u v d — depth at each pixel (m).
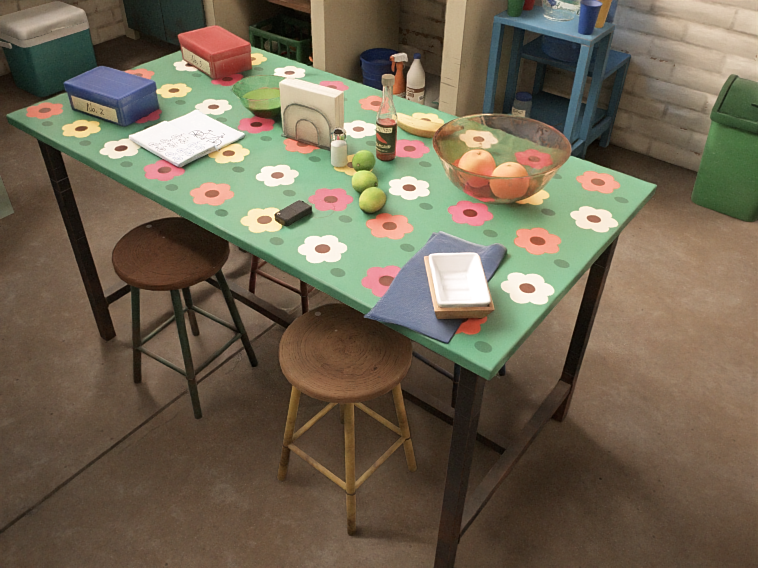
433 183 1.480
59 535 1.656
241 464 1.820
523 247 1.309
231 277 2.411
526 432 1.720
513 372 2.089
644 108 3.020
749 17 2.603
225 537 1.660
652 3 2.792
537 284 1.226
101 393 1.998
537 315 1.163
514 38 2.871
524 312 1.168
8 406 1.955
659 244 2.605
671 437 1.912
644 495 1.769
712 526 1.705
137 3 3.858
